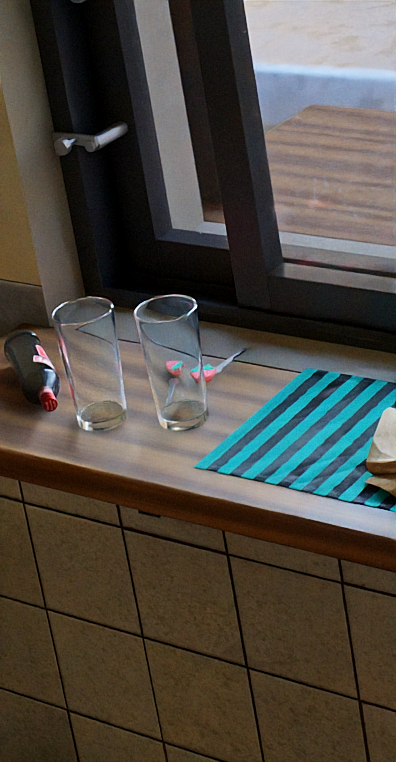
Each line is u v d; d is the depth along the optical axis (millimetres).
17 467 1960
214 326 2154
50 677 2462
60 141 2150
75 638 2403
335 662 2150
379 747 2159
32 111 2167
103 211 2233
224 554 2191
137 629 2327
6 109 2133
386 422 1836
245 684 2251
